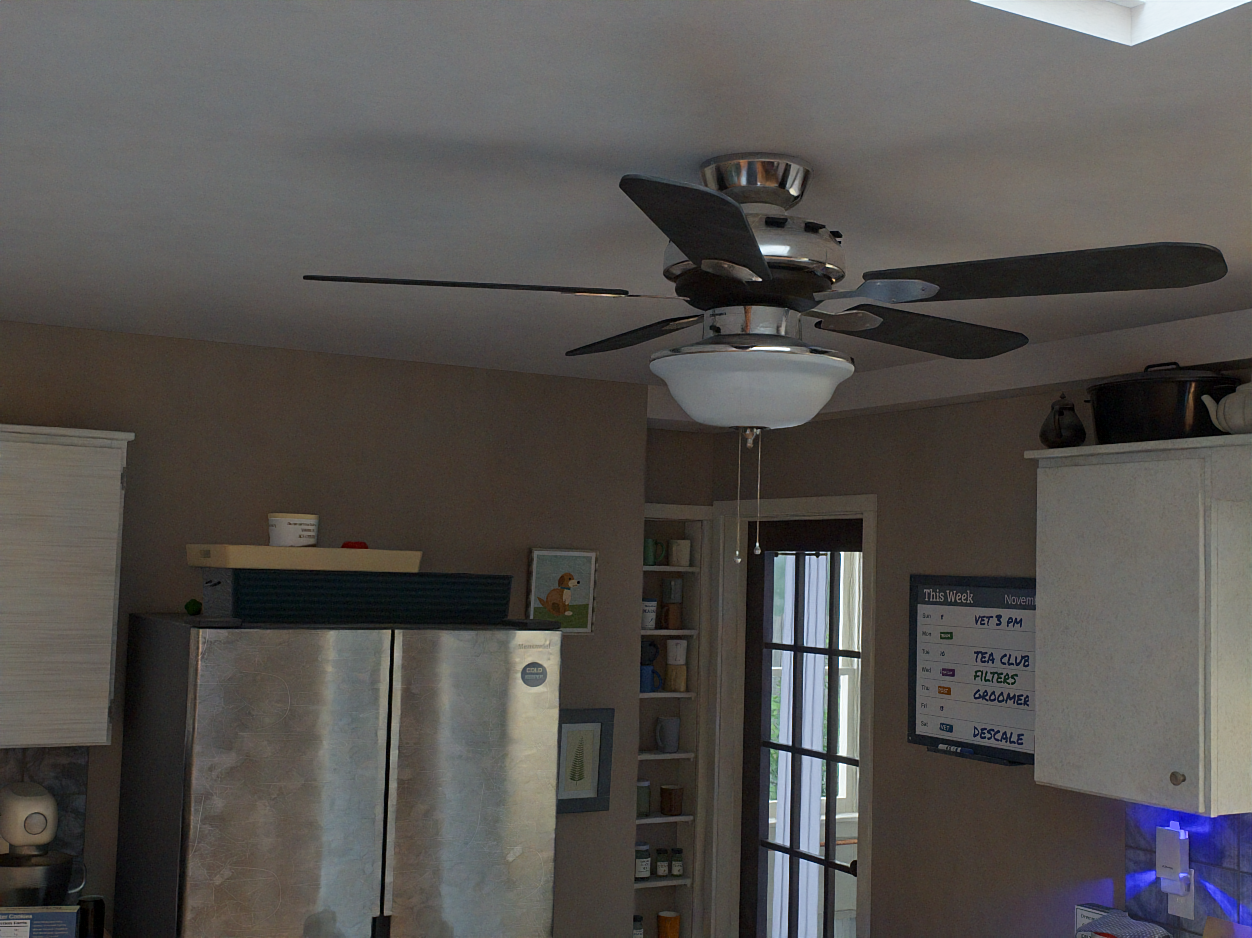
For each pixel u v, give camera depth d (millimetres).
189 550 3676
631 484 4773
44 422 3899
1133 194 2290
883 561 4433
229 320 3759
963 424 4161
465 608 3756
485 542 4509
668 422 4954
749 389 2062
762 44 1684
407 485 4393
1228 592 3061
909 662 4275
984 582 4024
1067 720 3329
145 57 1788
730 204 1572
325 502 4266
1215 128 1947
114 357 3994
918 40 1658
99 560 3641
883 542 4438
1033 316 3375
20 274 3215
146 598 4006
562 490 4648
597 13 1604
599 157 2167
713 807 5136
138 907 3593
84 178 2375
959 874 4068
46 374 3907
